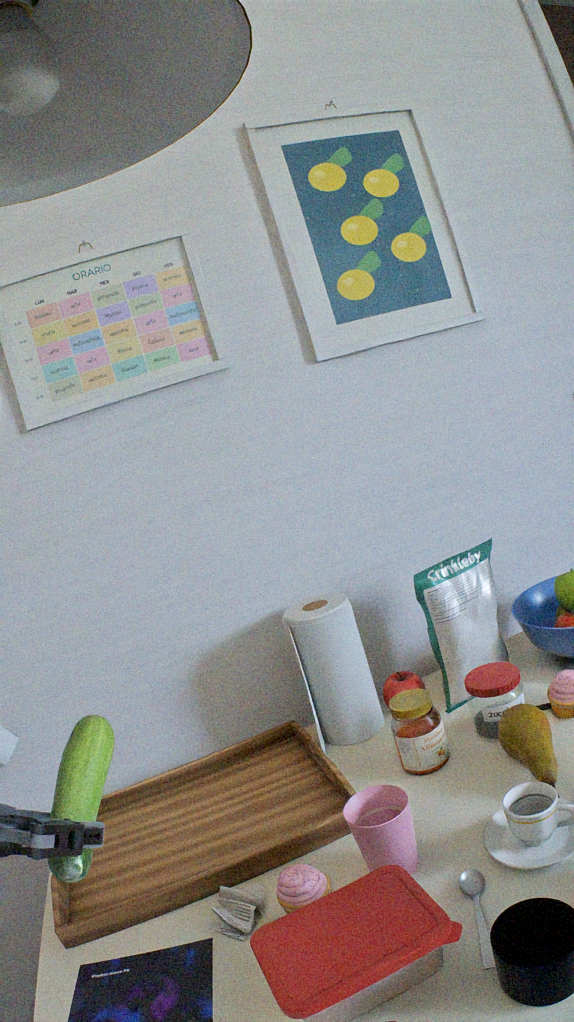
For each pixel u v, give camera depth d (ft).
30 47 1.069
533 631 3.151
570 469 3.886
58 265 2.889
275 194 3.142
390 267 3.389
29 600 3.078
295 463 3.387
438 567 3.140
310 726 3.491
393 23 3.240
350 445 3.460
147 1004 1.787
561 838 2.034
